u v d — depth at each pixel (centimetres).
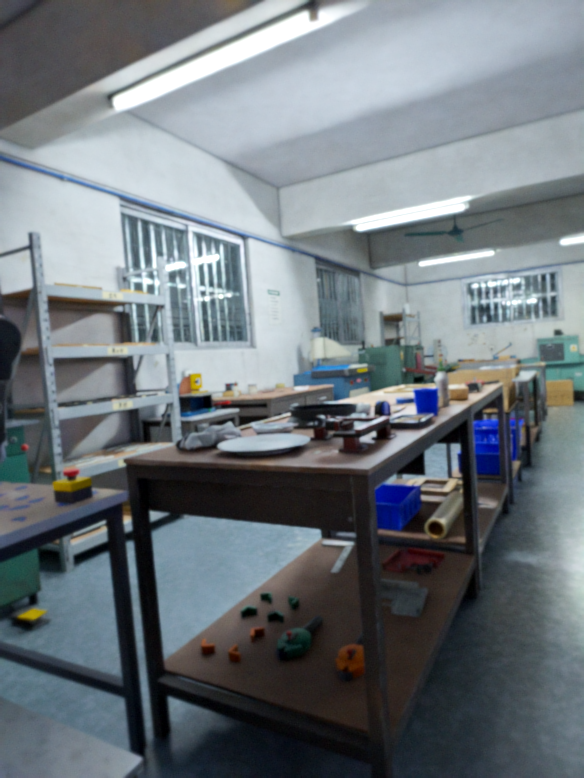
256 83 372.3
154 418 401.5
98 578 273.6
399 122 453.3
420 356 755.4
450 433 218.8
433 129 472.7
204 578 263.9
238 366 519.5
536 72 383.3
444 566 209.6
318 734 122.4
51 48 270.4
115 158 386.9
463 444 217.1
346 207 564.4
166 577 268.7
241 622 176.4
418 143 502.6
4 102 293.2
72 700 170.9
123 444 383.7
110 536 138.5
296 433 170.6
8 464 235.1
